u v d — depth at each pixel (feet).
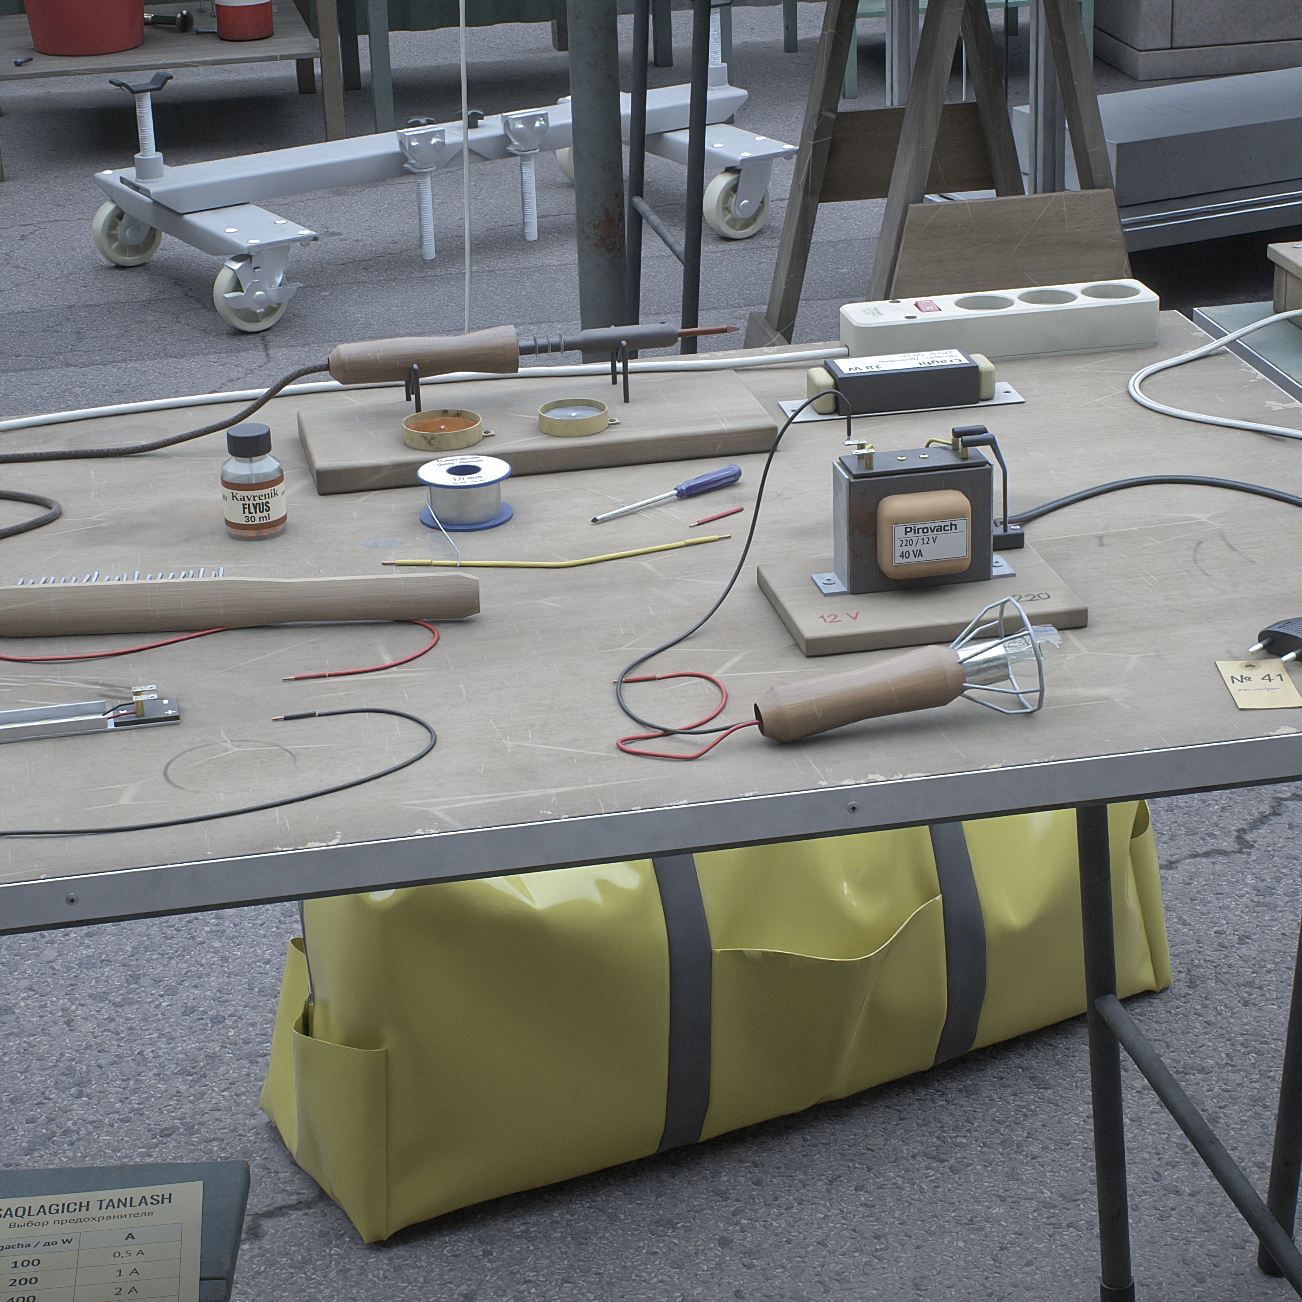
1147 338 6.760
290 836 4.611
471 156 16.989
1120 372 6.604
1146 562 5.547
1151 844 8.940
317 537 5.820
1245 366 6.613
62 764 4.885
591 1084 8.031
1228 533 5.671
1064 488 5.930
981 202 10.887
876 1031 8.387
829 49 12.005
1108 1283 7.538
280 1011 8.398
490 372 6.303
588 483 6.053
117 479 6.175
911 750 4.823
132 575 5.665
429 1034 7.823
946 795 4.748
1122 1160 7.408
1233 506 5.804
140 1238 6.255
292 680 5.173
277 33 19.889
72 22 19.298
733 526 5.797
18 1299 6.068
